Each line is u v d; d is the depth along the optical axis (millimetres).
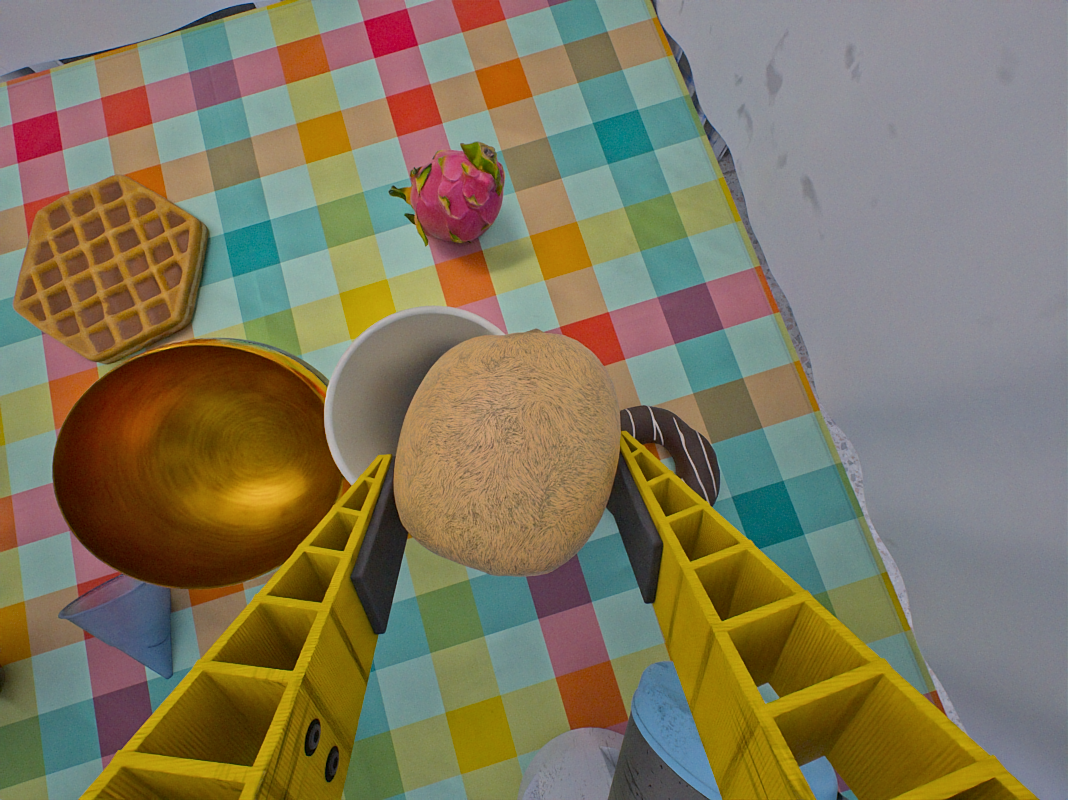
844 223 302
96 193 404
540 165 415
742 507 364
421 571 364
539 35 435
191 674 50
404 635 357
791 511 362
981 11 196
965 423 265
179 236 399
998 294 224
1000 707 292
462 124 423
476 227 351
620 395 380
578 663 350
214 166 425
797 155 324
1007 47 192
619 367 384
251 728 58
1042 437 230
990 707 301
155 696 356
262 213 416
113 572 371
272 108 432
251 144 427
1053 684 252
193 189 422
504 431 65
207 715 52
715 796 164
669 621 67
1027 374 218
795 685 58
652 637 351
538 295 396
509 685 349
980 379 241
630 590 357
